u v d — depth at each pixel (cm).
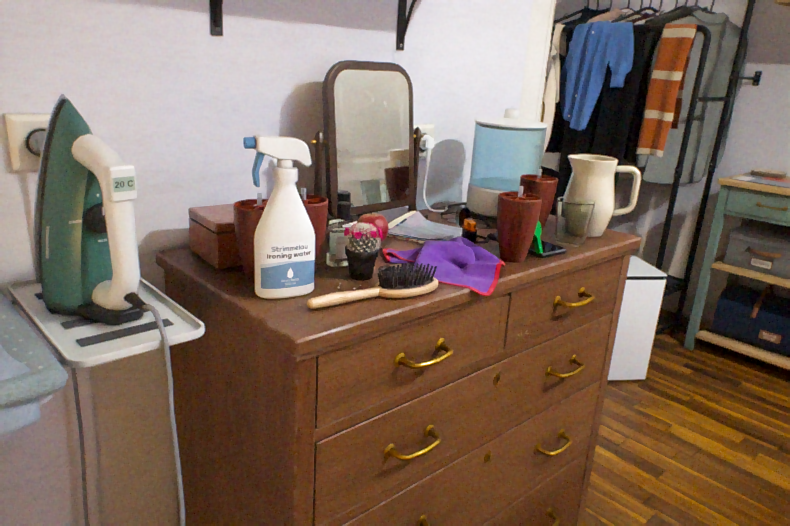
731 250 273.2
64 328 76.9
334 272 101.7
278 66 116.1
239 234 91.8
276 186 85.7
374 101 123.0
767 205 254.5
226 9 106.6
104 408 111.4
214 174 113.3
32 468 105.9
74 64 93.5
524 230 109.2
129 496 119.8
